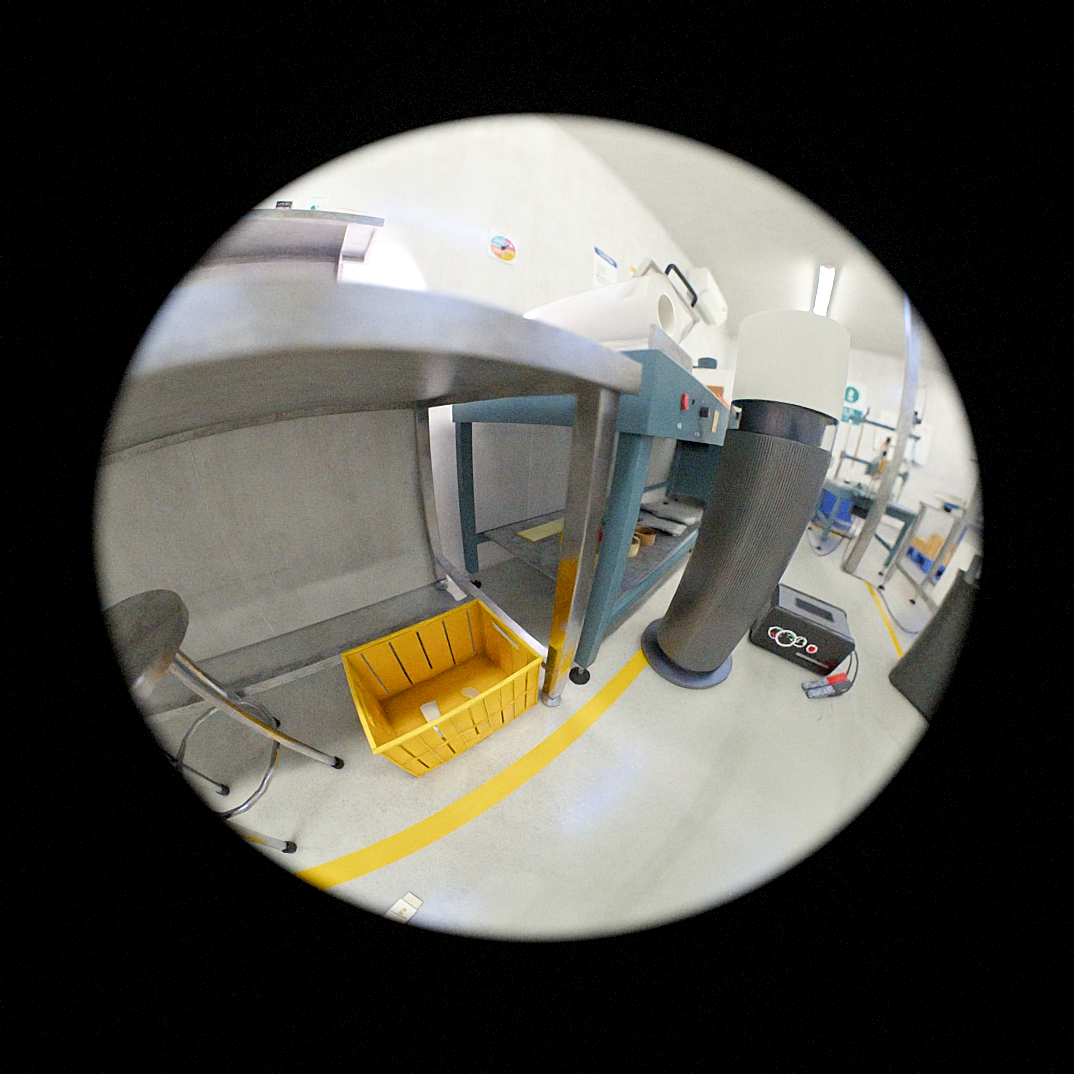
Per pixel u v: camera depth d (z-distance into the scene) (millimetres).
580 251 771
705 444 1611
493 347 136
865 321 900
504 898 140
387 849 190
